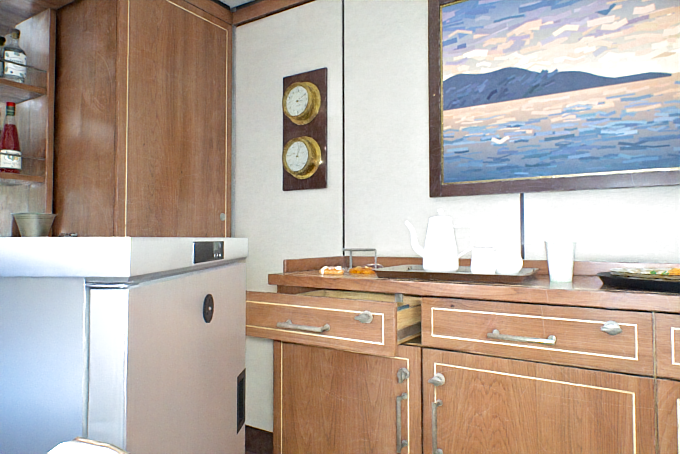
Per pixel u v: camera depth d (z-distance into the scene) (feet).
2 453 2.035
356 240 6.295
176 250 2.561
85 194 6.251
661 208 4.485
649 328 3.261
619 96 4.643
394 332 3.735
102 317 2.040
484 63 5.372
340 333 4.001
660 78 4.466
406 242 5.902
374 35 6.232
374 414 4.393
